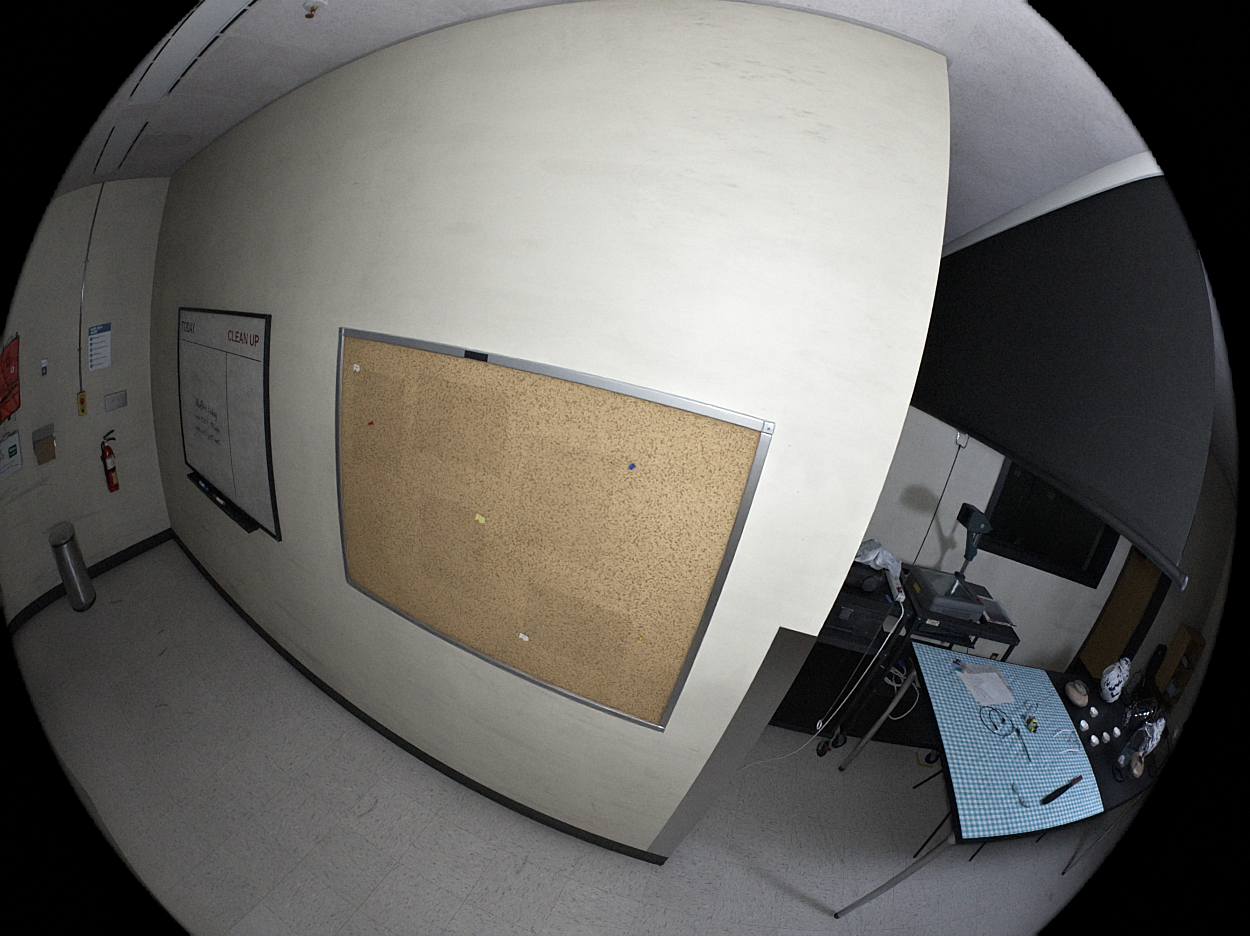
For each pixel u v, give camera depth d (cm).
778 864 138.5
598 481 96.6
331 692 178.6
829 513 83.8
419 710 151.2
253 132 106.1
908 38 45.5
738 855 144.4
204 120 88.8
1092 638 232.4
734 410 84.8
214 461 161.8
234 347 133.1
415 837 128.5
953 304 129.7
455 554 116.3
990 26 24.8
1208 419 15.0
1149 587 166.0
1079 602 187.5
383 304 104.1
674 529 94.1
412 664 141.9
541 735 130.3
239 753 126.5
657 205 77.8
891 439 75.9
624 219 80.5
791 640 93.6
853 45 52.3
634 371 88.9
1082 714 107.2
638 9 62.7
